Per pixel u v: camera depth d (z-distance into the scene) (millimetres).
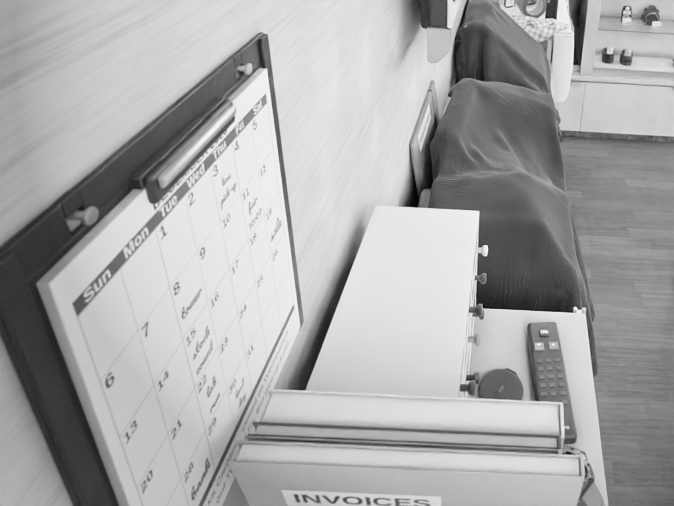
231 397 411
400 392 544
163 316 320
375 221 762
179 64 339
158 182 299
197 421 365
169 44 328
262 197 443
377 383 551
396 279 672
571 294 966
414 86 1188
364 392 542
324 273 647
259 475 369
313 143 584
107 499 288
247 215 419
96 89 272
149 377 311
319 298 634
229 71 391
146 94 310
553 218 1066
